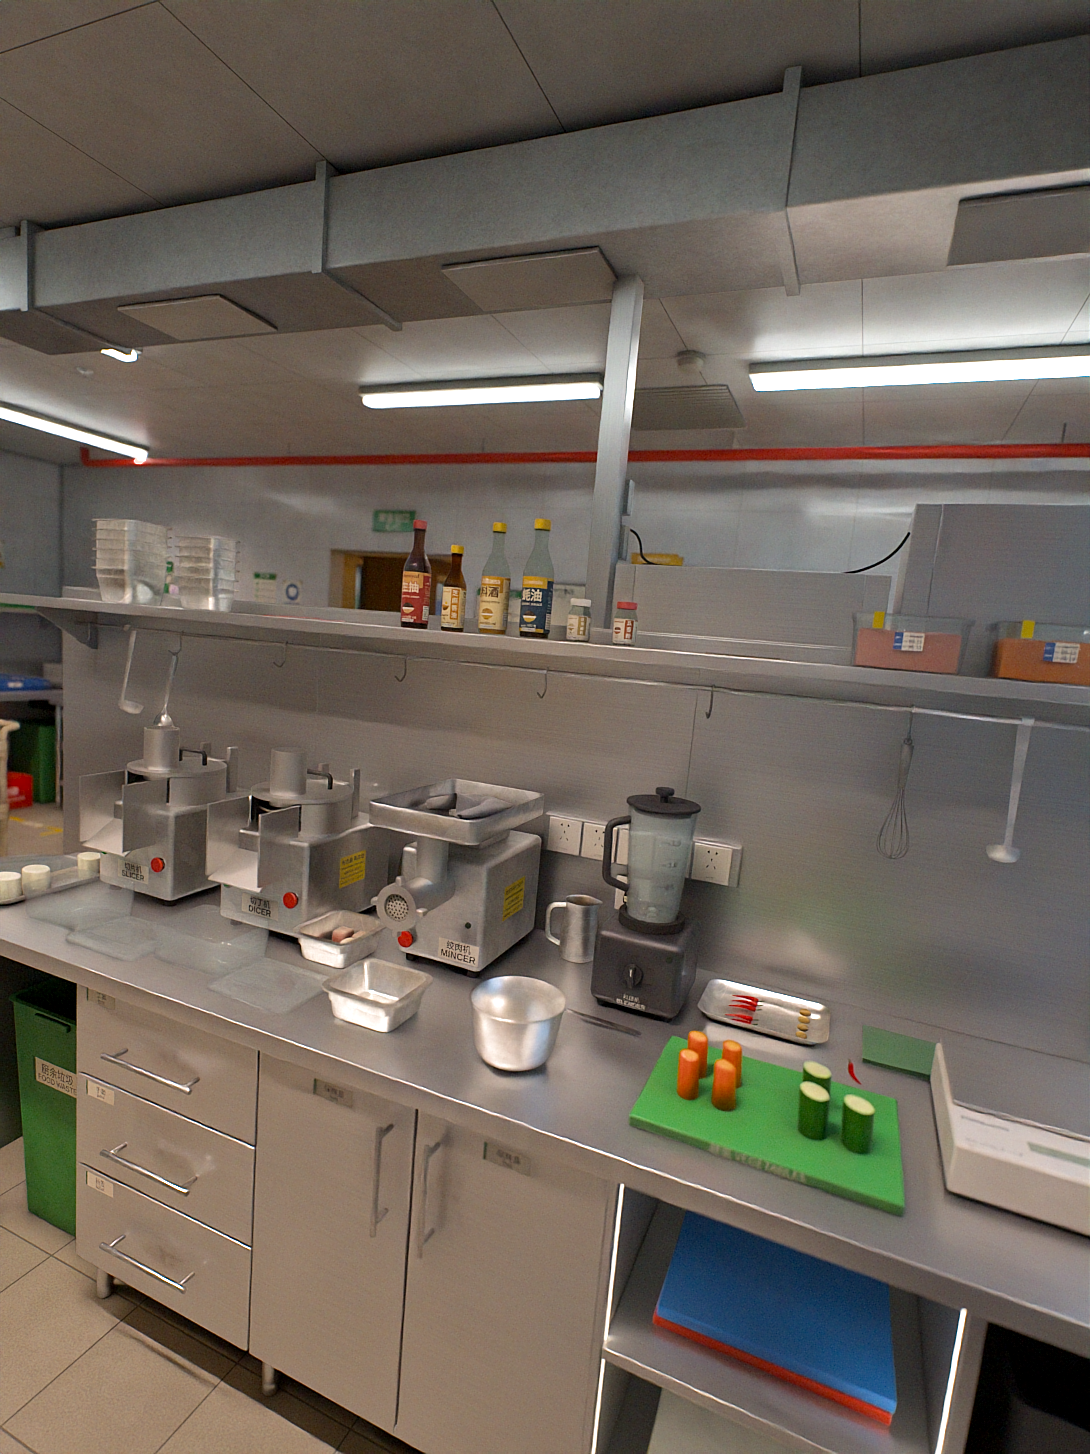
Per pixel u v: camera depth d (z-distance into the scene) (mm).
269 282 1947
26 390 4060
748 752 1710
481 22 1358
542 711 1900
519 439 4187
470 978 1643
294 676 2197
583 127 1611
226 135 1742
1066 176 1277
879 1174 1091
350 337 2908
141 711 2455
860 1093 1294
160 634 2391
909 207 1400
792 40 1338
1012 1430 1069
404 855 1666
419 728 2046
